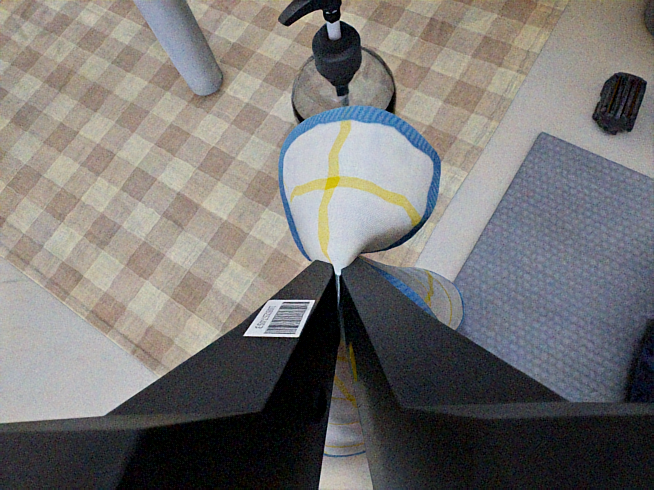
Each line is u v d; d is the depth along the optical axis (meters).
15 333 0.422
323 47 0.263
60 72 0.520
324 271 0.084
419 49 0.466
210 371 0.053
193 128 0.470
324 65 0.269
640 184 0.384
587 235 0.376
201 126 0.469
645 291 0.356
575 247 0.374
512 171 0.410
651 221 0.373
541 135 0.411
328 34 0.260
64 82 0.514
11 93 0.519
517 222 0.387
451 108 0.439
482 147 0.421
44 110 0.505
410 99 0.447
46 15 0.554
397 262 0.396
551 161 0.401
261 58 0.488
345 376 0.115
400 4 0.489
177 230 0.433
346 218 0.090
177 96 0.487
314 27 0.494
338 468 0.349
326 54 0.265
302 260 0.407
